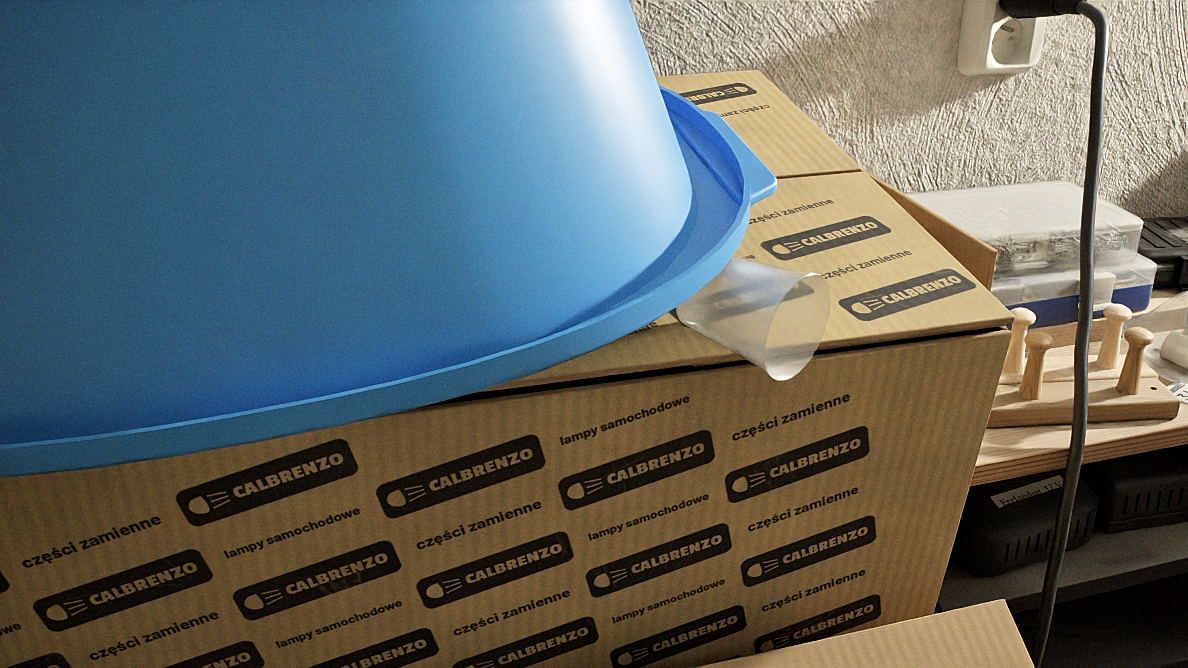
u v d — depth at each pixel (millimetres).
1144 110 1045
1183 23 1018
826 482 581
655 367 513
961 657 607
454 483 519
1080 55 1001
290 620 538
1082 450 788
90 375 416
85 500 473
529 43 435
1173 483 923
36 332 409
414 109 416
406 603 551
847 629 649
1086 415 790
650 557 577
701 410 533
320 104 403
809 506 587
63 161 390
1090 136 827
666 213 507
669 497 558
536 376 500
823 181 666
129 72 384
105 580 498
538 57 439
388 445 498
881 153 985
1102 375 855
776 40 915
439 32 413
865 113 965
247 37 389
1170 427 819
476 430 506
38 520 472
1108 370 861
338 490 504
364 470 502
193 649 532
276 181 407
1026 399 823
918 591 648
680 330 534
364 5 399
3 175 389
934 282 577
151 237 403
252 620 532
